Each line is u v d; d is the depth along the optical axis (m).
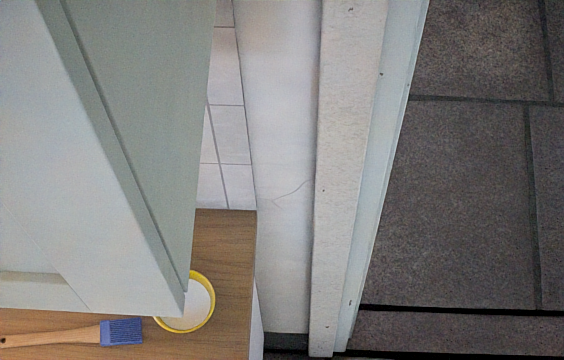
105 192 0.408
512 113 2.293
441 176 2.229
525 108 2.303
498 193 2.208
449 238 2.166
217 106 0.938
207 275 1.184
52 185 0.403
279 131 1.011
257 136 1.024
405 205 2.202
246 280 1.181
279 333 1.922
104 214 0.436
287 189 1.162
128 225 0.449
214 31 0.800
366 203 1.193
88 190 0.407
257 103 0.948
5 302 0.613
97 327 1.151
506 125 2.280
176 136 0.551
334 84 0.868
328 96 0.891
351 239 1.298
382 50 0.829
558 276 2.124
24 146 0.364
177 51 0.538
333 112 0.923
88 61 0.333
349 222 1.224
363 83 0.862
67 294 0.583
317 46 0.835
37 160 0.377
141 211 0.454
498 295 2.109
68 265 0.520
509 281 2.122
